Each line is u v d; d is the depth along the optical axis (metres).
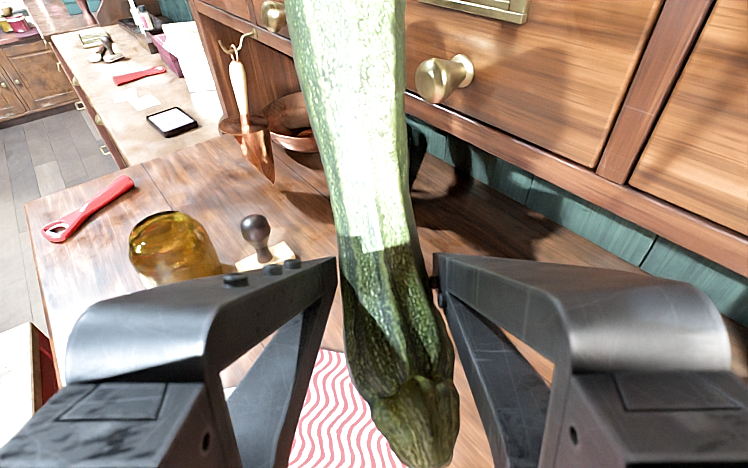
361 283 0.114
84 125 2.829
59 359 0.383
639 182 0.184
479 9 0.204
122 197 0.580
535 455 0.074
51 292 0.448
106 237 0.515
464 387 0.345
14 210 2.105
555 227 0.491
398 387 0.104
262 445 0.077
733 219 0.161
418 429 0.100
